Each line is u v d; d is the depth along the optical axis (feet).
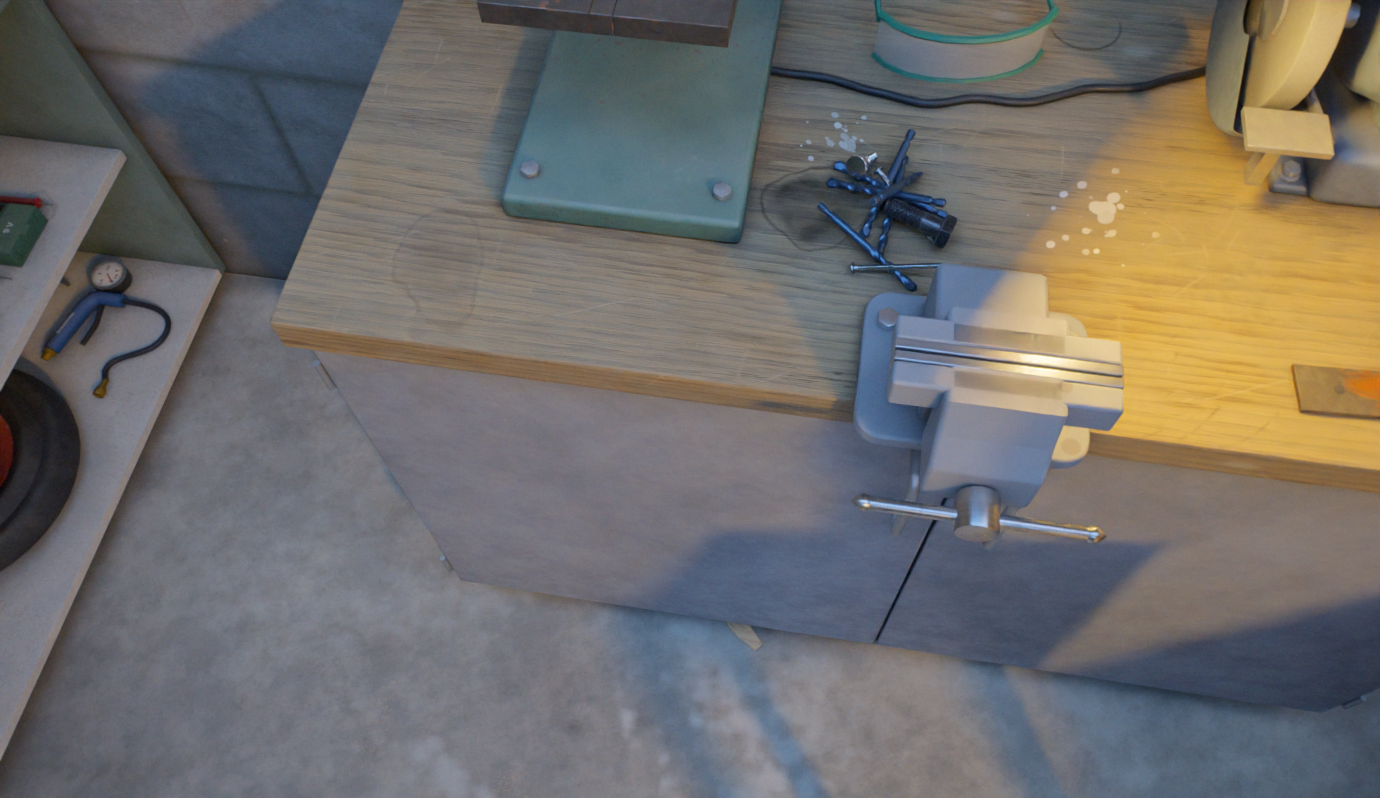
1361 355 2.659
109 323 5.631
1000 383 2.174
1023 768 4.692
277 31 4.301
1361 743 4.712
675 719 4.830
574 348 2.719
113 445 5.278
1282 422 2.574
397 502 5.381
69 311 5.673
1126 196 2.918
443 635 5.040
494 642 5.019
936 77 3.135
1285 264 2.797
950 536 3.437
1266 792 4.624
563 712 4.857
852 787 4.671
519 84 3.169
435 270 2.846
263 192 5.325
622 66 3.070
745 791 4.675
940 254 2.837
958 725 4.789
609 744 4.784
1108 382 2.170
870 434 2.535
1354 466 2.517
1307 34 2.435
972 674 4.899
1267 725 4.760
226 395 5.702
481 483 3.705
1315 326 2.703
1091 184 2.941
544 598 5.118
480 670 4.955
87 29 4.476
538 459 3.439
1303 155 2.525
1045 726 4.778
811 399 2.655
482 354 2.733
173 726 4.862
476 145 3.057
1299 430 2.563
